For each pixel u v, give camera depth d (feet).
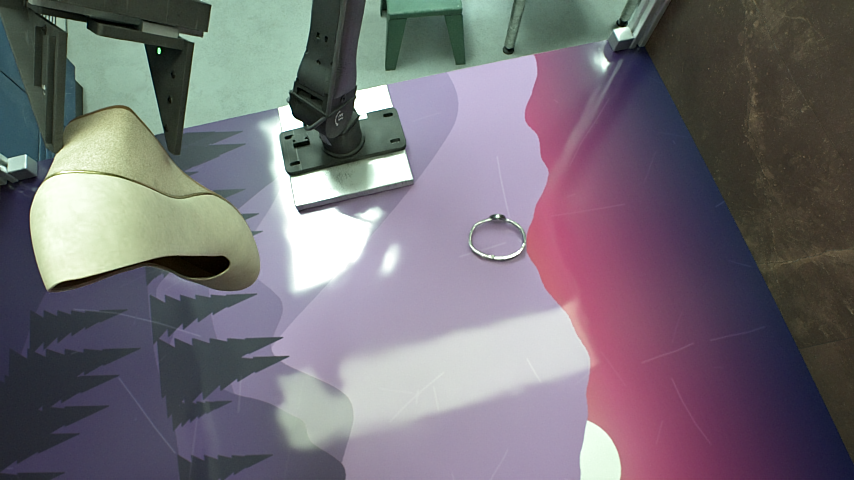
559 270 2.357
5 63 4.433
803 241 2.066
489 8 6.426
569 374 2.188
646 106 2.684
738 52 2.171
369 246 2.399
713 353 2.219
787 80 1.959
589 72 2.763
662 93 2.715
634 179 2.527
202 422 2.116
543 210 2.466
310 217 2.452
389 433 2.103
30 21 1.017
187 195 1.236
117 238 0.888
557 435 2.100
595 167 2.551
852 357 1.951
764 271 2.327
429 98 2.699
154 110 5.876
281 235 2.419
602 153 2.580
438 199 2.487
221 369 2.195
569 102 2.692
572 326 2.263
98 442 2.085
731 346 2.230
